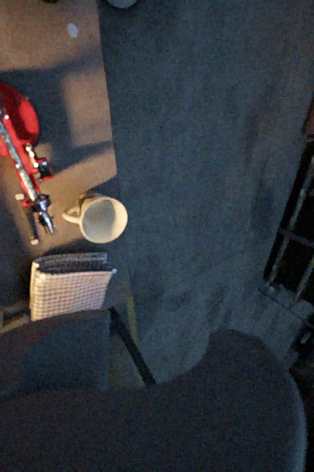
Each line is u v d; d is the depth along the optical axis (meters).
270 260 3.237
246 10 1.227
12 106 0.300
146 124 1.208
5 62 0.299
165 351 2.659
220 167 1.702
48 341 0.070
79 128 0.387
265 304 4.174
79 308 0.500
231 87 1.412
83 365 0.089
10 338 0.066
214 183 1.748
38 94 0.334
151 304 2.028
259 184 2.124
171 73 1.154
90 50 0.345
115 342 0.982
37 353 0.064
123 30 0.951
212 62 1.256
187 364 3.299
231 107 1.488
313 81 1.861
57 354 0.075
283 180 2.356
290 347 9.612
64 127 0.374
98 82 0.371
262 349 0.075
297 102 1.870
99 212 0.473
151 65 1.081
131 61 1.024
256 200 2.235
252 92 1.532
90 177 0.439
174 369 3.099
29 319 0.500
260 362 0.061
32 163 0.337
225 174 1.773
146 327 2.165
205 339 3.230
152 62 1.077
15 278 0.447
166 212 1.600
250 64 1.412
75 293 0.469
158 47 1.061
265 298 3.990
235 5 1.178
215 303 2.826
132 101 1.110
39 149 0.368
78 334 0.086
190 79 1.229
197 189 1.670
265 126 1.779
